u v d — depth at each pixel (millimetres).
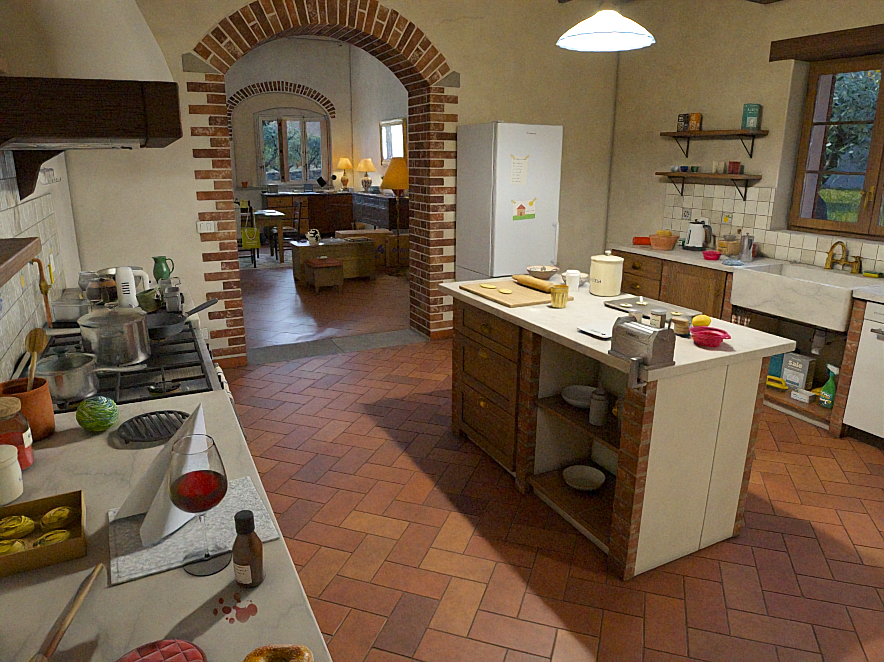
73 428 1511
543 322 2557
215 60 4050
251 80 11431
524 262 4777
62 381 1649
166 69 1391
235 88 11341
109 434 1482
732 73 4476
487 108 5058
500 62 5005
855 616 2088
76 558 1012
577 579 2306
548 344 2727
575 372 2845
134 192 4037
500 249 4646
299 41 11636
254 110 11703
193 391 1772
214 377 2002
